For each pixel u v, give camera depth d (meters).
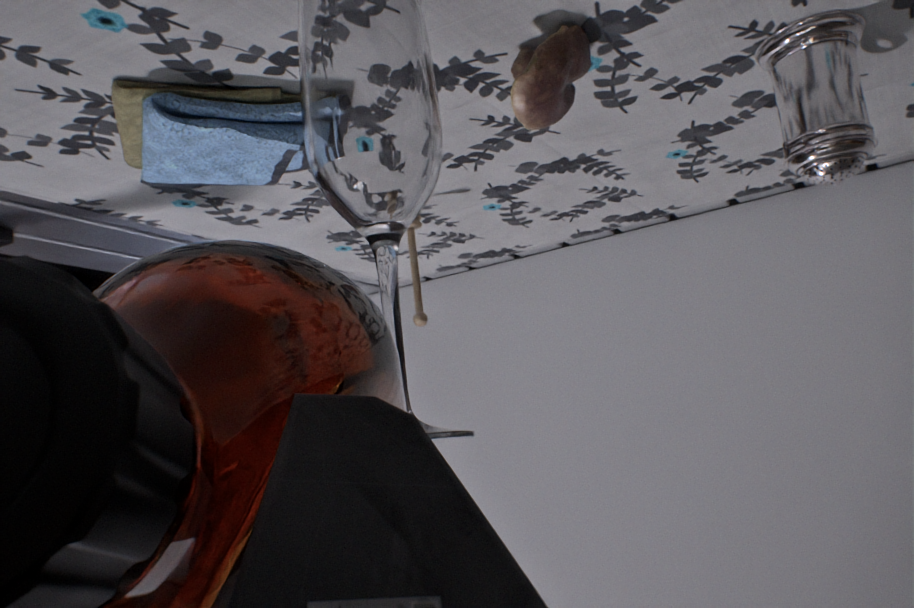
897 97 0.611
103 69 0.446
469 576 0.075
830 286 0.782
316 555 0.076
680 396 0.836
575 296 0.903
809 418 0.777
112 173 0.581
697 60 0.511
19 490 0.065
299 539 0.078
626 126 0.597
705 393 0.824
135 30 0.414
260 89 0.476
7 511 0.064
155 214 0.669
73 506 0.065
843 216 0.784
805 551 0.767
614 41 0.474
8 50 0.423
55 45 0.421
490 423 0.936
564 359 0.901
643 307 0.865
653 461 0.842
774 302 0.803
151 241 0.737
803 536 0.769
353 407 0.102
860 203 0.778
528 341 0.925
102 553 0.071
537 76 0.436
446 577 0.074
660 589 0.825
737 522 0.797
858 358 0.764
